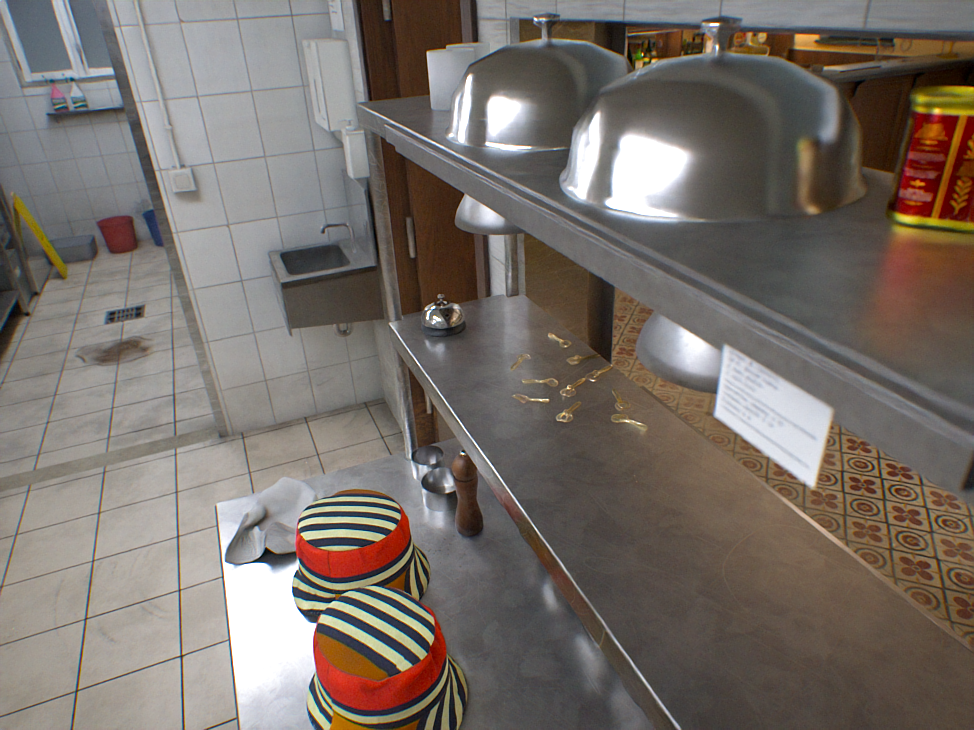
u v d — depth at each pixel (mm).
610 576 737
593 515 823
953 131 438
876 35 823
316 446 3152
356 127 2568
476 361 1178
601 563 755
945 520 2532
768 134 492
